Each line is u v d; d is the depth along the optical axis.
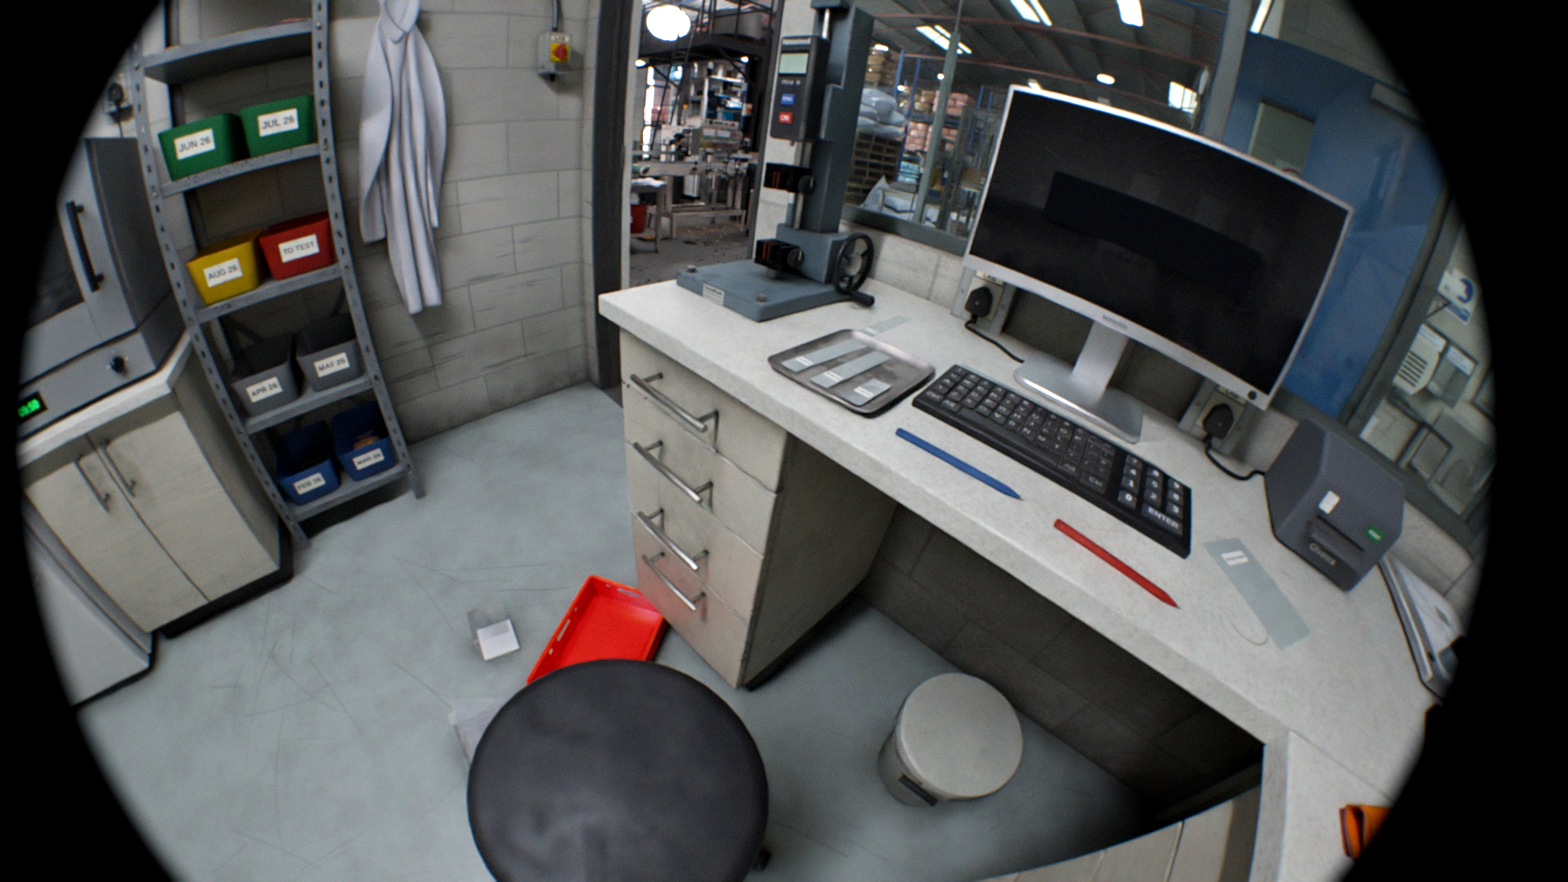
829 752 0.958
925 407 0.509
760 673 1.039
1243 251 0.369
